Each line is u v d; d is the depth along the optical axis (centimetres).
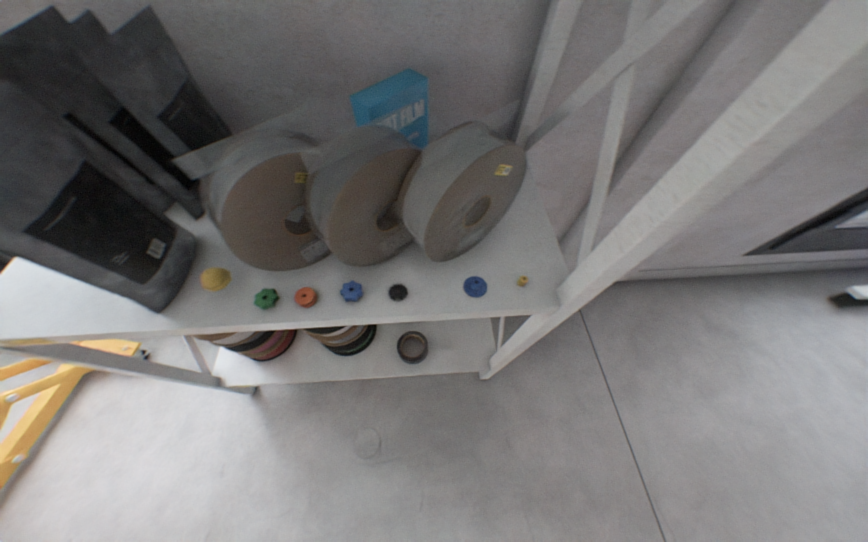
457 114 58.0
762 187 83.3
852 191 87.5
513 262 47.6
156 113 38.2
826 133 62.0
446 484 95.4
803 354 117.0
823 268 136.3
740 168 19.9
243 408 107.7
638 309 127.7
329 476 96.7
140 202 39.7
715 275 135.9
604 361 116.0
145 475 97.1
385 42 46.4
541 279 45.9
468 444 101.3
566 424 104.4
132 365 64.3
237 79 49.9
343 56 47.8
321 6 42.0
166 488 95.3
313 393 110.3
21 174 28.3
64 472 97.7
